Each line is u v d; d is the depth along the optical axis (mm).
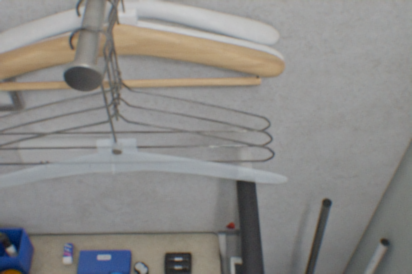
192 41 620
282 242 1347
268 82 884
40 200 1162
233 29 714
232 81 676
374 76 878
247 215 786
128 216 1226
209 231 1292
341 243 1360
